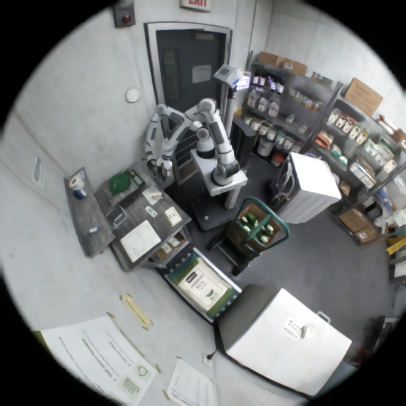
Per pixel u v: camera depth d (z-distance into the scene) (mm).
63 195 607
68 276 305
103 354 179
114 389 98
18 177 237
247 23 814
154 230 995
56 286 224
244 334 680
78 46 284
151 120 973
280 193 1681
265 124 2046
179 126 725
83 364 106
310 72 1178
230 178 965
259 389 382
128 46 515
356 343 876
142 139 1239
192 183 2316
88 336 193
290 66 1096
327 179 1380
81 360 111
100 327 260
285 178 1557
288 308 756
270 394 342
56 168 656
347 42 507
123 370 174
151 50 629
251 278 1624
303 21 636
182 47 821
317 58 956
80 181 697
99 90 624
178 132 750
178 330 660
